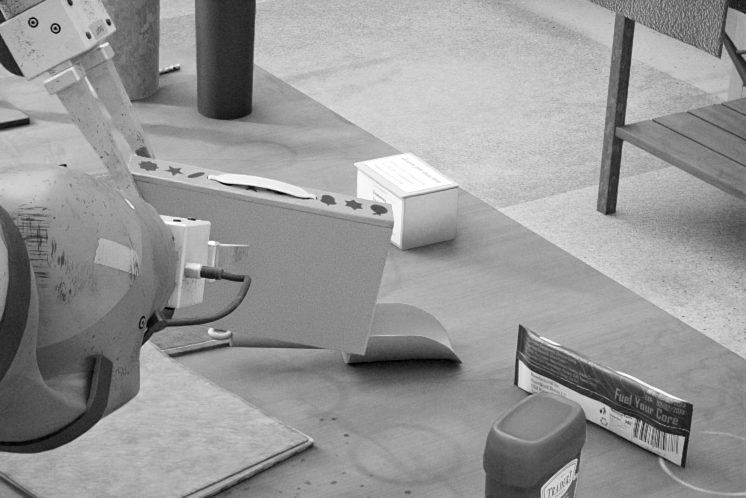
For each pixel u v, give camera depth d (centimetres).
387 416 164.4
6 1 147.2
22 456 155.0
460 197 207.2
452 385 169.7
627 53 385.8
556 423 132.1
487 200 405.0
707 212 403.7
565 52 492.0
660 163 427.1
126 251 114.0
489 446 130.9
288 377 169.9
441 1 526.2
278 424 160.9
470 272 190.5
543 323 181.2
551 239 388.5
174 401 163.9
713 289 370.5
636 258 381.9
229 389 167.6
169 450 156.5
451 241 196.9
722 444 162.3
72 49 146.5
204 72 223.3
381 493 153.4
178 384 166.6
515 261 193.2
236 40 221.0
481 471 156.9
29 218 109.2
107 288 112.3
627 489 155.3
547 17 517.2
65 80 146.2
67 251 110.1
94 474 152.9
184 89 233.5
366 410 165.2
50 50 146.8
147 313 117.1
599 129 444.3
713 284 372.5
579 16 519.0
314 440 160.3
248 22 221.1
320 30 500.3
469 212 203.7
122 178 149.3
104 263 112.0
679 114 399.3
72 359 112.6
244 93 224.7
